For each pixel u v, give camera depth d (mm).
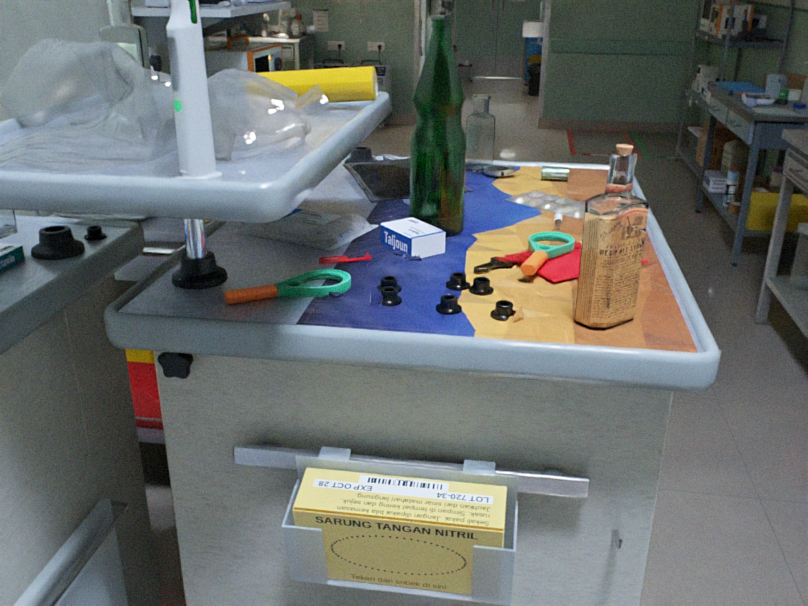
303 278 949
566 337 824
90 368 1094
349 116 1008
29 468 968
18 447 943
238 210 651
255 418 957
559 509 940
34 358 963
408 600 1030
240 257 1049
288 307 895
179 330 850
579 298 841
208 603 1087
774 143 3958
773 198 4323
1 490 916
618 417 882
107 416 1149
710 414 2815
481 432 916
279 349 840
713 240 4632
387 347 819
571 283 967
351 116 1008
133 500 1248
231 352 852
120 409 1187
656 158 6643
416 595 1025
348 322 856
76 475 1076
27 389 953
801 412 2831
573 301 914
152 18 2463
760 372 3112
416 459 944
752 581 2046
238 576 1060
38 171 728
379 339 818
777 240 3399
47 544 1017
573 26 7458
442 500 888
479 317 871
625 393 869
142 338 861
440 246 1058
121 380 1184
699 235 4717
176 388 958
